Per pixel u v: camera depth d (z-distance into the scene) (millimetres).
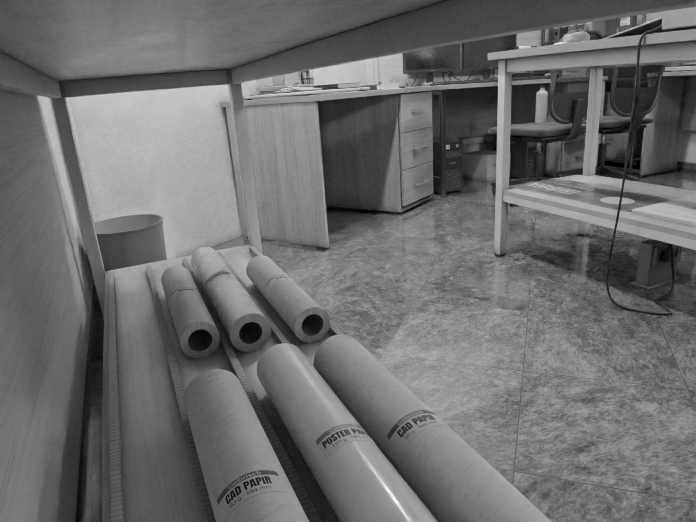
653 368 1319
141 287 1555
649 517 872
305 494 679
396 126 2931
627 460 1011
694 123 3633
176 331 1131
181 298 1219
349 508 582
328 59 951
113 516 659
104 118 2060
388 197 3115
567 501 926
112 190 2136
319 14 651
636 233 1601
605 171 3456
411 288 1971
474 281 1993
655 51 1418
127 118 2146
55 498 778
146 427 876
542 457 1043
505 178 2136
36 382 828
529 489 963
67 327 1240
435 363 1433
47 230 1242
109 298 1429
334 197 3353
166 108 2365
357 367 837
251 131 2553
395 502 559
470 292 1893
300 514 567
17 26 529
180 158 2472
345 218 3104
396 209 3110
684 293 1743
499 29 533
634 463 1001
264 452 660
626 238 2367
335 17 689
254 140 2561
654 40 1377
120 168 2153
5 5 423
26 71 908
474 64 3809
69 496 870
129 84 1583
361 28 810
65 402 1022
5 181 901
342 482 612
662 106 3593
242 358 1090
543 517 528
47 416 850
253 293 1444
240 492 584
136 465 784
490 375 1353
